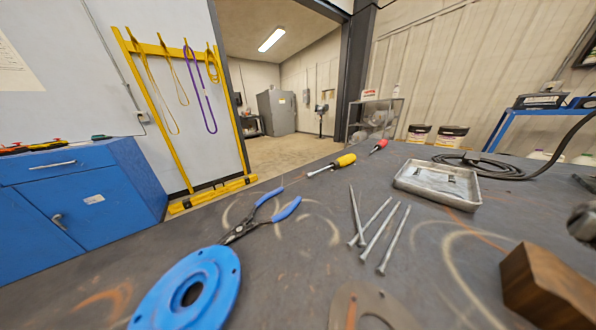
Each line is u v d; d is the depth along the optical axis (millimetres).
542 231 181
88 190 937
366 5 2503
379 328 113
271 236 203
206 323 111
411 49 2332
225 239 194
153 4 1189
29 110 992
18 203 789
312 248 181
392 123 2874
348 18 2601
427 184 291
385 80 2757
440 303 125
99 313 135
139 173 1216
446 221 206
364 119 3326
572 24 1362
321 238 194
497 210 218
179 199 1712
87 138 1184
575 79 1418
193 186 1814
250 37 3376
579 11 1324
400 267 154
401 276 146
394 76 2622
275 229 214
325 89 4021
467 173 304
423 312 120
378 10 2621
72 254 979
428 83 2283
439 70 2146
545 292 101
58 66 1010
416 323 113
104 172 958
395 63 2557
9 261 829
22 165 764
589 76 1365
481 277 140
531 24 1506
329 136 4391
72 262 186
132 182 1076
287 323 120
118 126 1270
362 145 602
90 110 1151
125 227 1114
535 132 1667
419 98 2425
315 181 342
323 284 144
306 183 336
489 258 156
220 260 158
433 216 216
